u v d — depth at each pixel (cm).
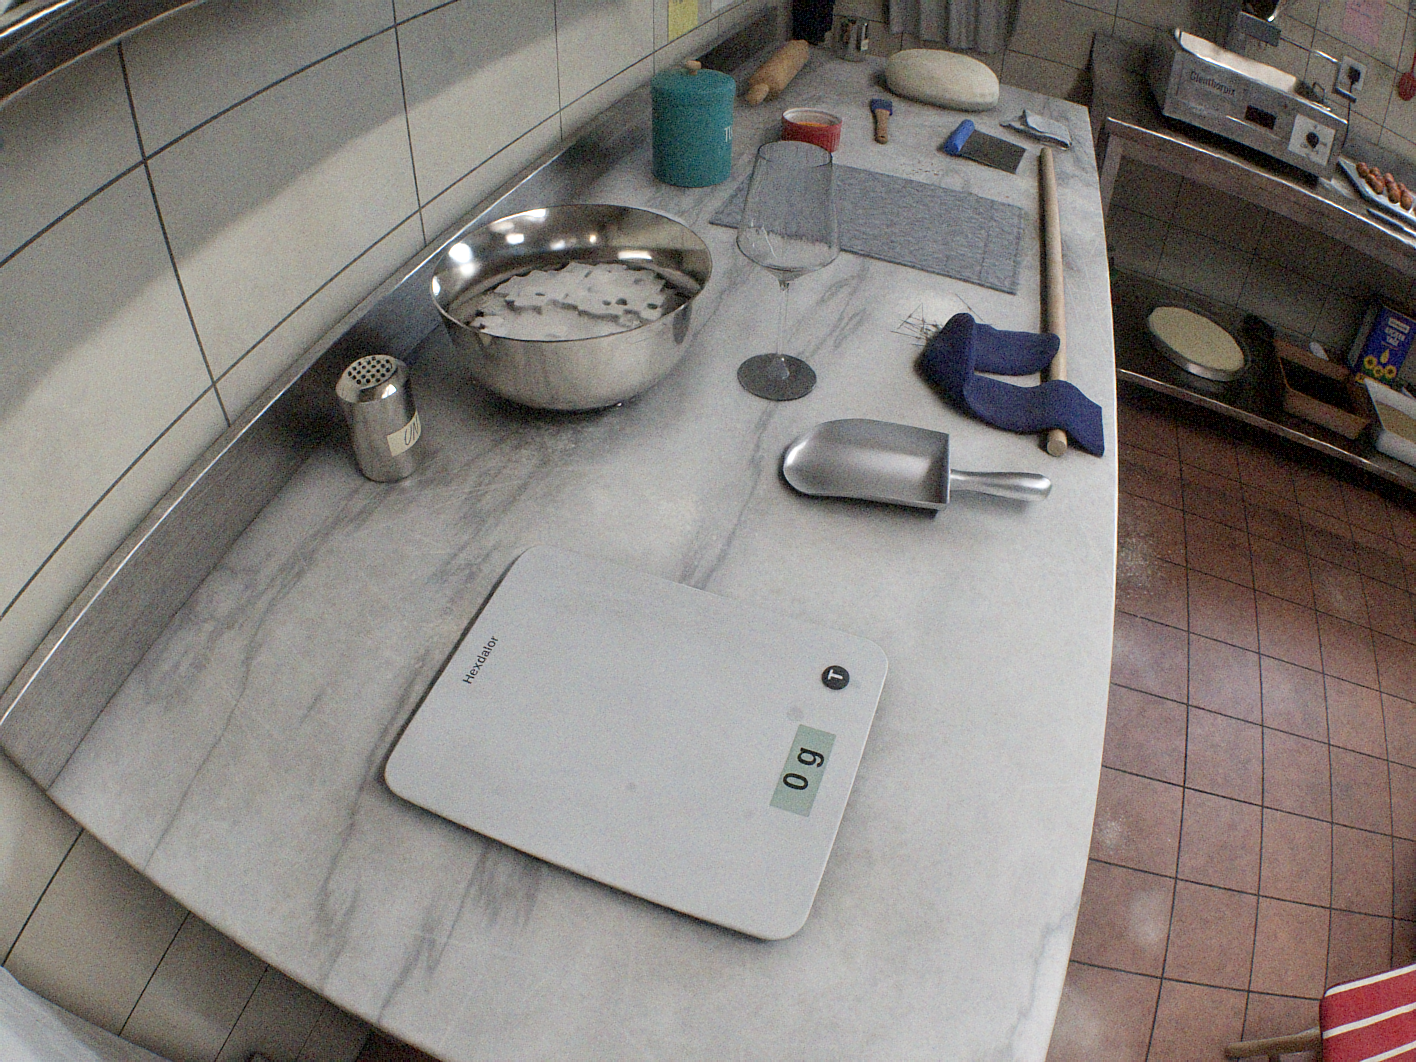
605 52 105.3
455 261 75.5
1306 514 195.3
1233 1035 108.5
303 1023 95.3
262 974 84.8
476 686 55.9
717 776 51.7
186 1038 71.1
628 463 72.9
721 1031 42.5
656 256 80.8
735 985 44.4
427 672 58.6
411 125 74.6
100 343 49.2
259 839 49.2
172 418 58.4
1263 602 174.7
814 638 58.7
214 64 49.4
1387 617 170.1
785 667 57.1
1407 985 82.9
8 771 47.4
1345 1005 83.8
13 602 46.5
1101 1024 114.5
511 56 85.7
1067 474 72.8
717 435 75.4
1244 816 138.3
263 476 68.0
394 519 68.5
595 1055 41.4
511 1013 42.9
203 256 56.3
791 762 52.3
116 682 55.7
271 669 58.3
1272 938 120.0
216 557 64.6
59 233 42.5
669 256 79.6
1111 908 128.9
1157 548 186.4
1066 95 209.8
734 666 57.2
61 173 40.7
